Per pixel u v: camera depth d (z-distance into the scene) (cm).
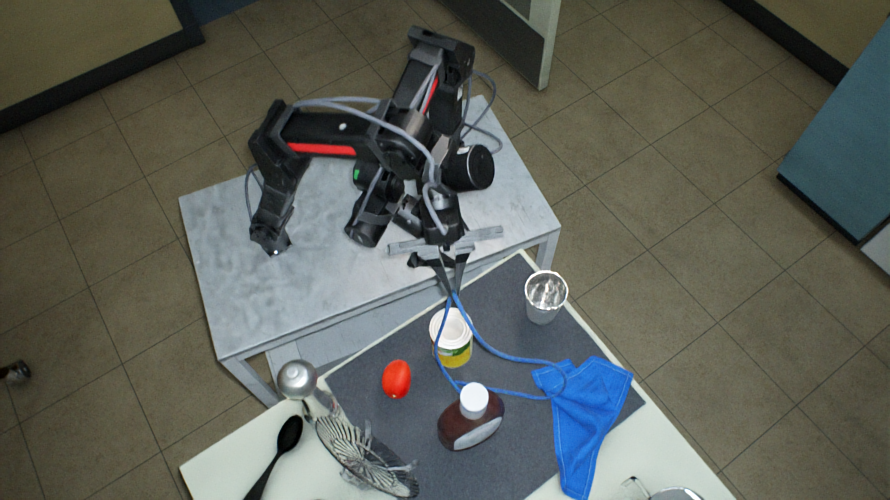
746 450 179.2
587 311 201.1
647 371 191.1
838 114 183.2
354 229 100.6
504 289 122.0
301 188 137.7
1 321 201.8
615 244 212.9
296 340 163.3
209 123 241.4
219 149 235.1
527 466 105.7
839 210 200.8
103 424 185.1
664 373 190.7
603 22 266.2
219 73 254.4
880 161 179.6
